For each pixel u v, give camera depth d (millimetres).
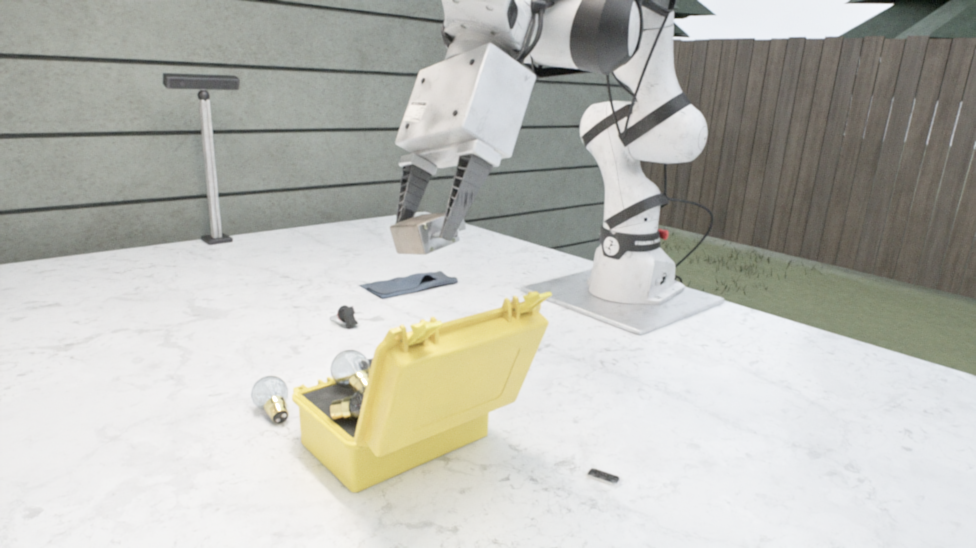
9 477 658
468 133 570
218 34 1609
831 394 938
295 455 724
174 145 1610
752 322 1218
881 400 926
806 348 1105
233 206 1751
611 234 1248
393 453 682
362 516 630
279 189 1841
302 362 957
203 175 1677
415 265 1479
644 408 870
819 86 4942
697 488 700
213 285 1275
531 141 2443
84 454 705
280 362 953
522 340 649
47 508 616
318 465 708
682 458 756
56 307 1121
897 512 674
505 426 808
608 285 1271
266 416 803
